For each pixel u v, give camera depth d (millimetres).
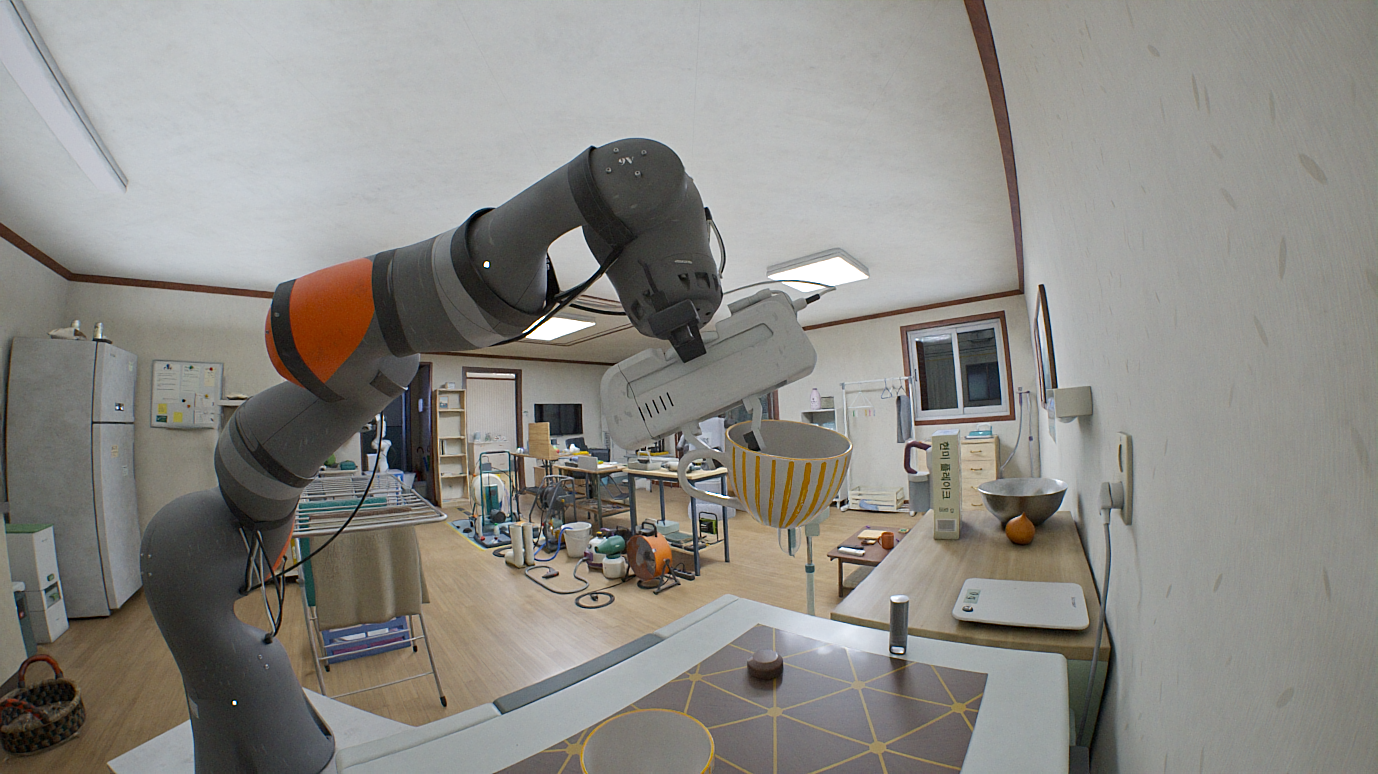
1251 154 104
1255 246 119
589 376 7734
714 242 2610
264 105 827
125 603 1057
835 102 1329
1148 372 329
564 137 1439
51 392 779
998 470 3922
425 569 2856
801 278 3210
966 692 368
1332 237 65
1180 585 222
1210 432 192
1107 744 318
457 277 355
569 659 1807
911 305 4490
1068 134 477
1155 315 290
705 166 1742
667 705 412
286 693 353
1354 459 61
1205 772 110
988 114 1310
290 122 949
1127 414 423
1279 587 97
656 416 368
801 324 5353
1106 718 355
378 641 1585
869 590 747
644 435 366
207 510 324
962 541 939
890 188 1950
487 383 9436
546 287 436
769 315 374
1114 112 271
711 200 2059
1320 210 69
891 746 312
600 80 1166
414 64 922
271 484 344
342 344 325
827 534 3828
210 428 1932
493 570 2996
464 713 358
